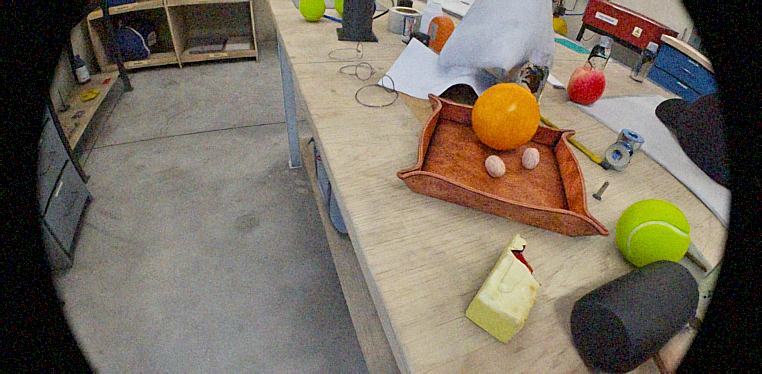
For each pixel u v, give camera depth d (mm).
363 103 449
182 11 2685
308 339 1020
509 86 336
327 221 1211
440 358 195
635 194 357
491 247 271
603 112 532
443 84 500
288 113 1463
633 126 511
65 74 1809
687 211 344
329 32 697
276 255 1256
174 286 1090
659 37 2158
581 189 306
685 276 190
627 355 163
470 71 527
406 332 206
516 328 190
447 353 198
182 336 960
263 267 1207
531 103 327
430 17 684
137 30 2300
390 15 731
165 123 1876
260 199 1480
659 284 184
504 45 393
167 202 1392
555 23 3162
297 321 1062
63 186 1069
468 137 398
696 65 1750
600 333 182
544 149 399
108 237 1197
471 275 247
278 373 924
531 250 273
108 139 1694
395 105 455
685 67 1840
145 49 2356
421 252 259
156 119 1901
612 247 285
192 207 1390
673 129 537
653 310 168
